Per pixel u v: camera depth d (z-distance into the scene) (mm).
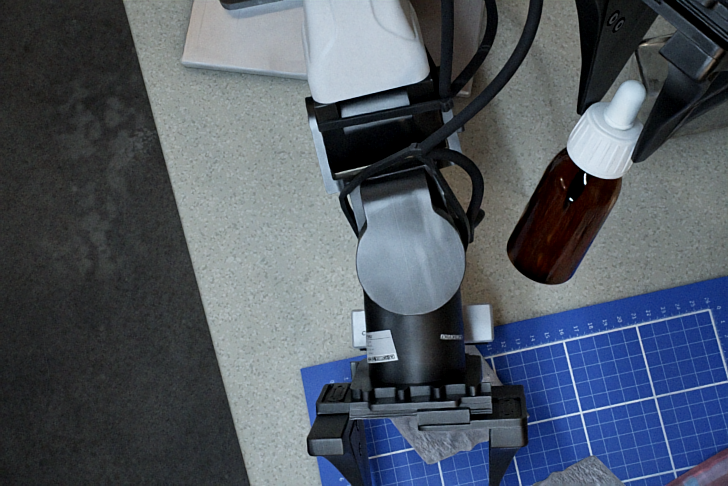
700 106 656
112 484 1760
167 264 1832
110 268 1838
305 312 1007
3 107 1917
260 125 1049
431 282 745
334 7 740
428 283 745
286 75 1052
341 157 807
